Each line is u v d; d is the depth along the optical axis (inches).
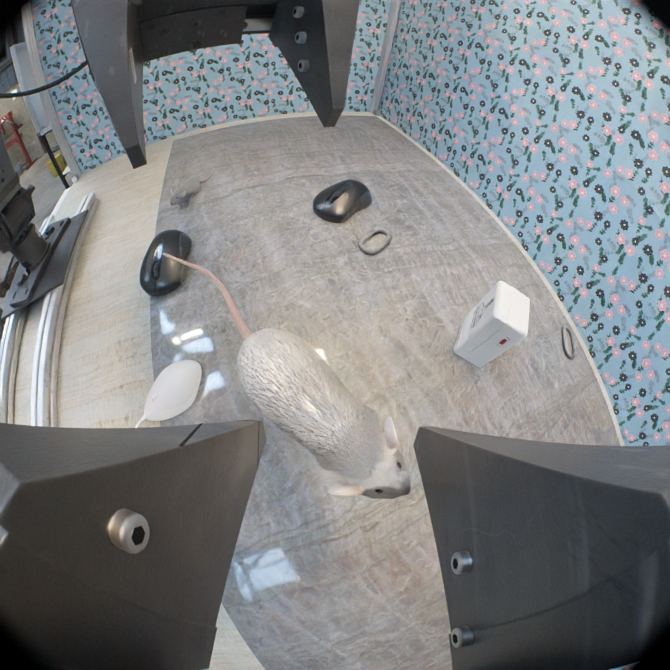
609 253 9.83
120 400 8.99
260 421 3.62
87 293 11.11
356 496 8.58
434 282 13.56
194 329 10.93
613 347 10.85
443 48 13.16
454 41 11.74
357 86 22.96
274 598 6.27
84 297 10.97
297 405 3.05
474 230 16.41
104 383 9.16
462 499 2.03
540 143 11.36
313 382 3.17
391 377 10.89
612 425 10.46
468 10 8.23
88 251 12.52
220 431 2.41
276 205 15.21
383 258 13.91
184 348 10.48
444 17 10.46
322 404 3.08
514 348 12.24
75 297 10.89
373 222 15.26
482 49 10.31
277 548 7.34
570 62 5.48
